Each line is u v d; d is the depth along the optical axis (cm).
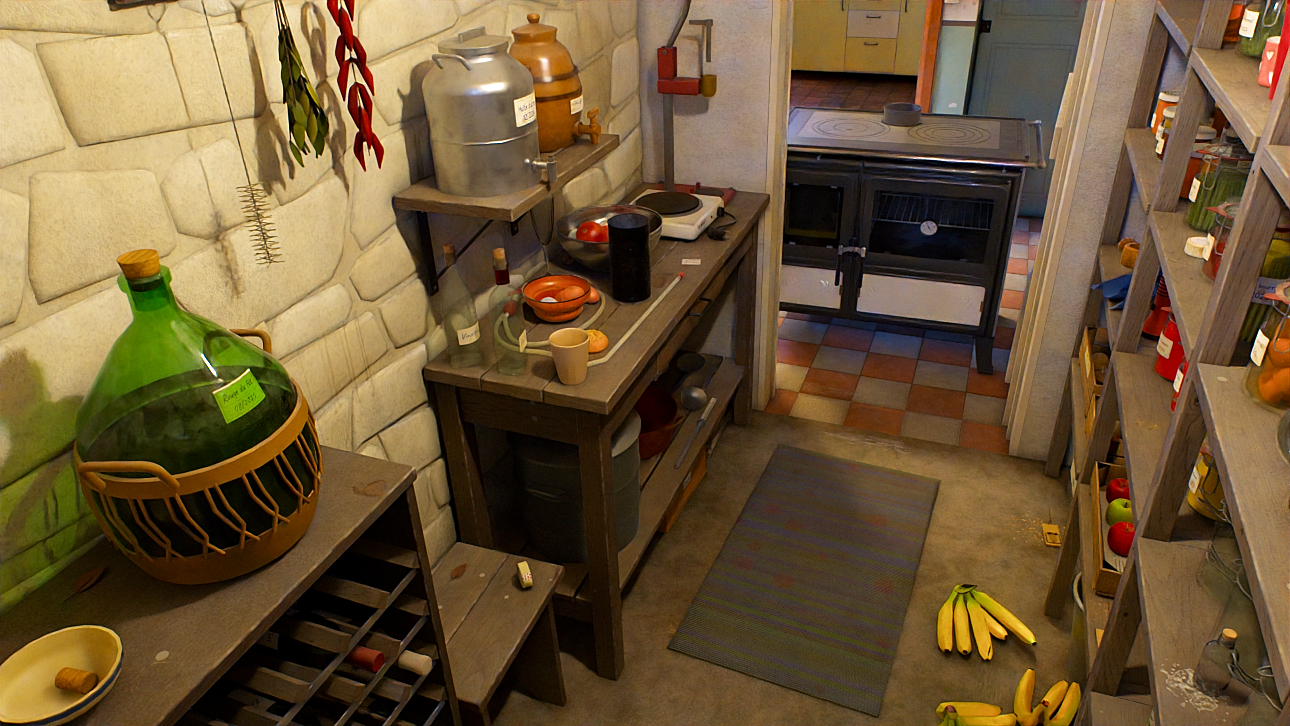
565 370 181.6
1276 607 86.5
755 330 314.4
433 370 192.1
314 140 138.6
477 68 162.6
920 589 247.5
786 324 389.4
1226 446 109.6
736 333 304.4
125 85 117.9
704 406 287.6
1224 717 113.8
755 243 288.1
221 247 137.8
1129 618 152.1
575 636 236.9
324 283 161.3
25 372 111.2
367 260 171.2
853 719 211.2
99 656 102.8
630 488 222.6
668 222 248.0
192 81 127.6
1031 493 282.3
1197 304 143.3
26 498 114.1
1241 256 119.0
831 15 757.9
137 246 123.8
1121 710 158.3
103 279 120.0
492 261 215.7
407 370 189.1
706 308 232.7
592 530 200.3
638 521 234.9
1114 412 203.5
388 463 138.3
